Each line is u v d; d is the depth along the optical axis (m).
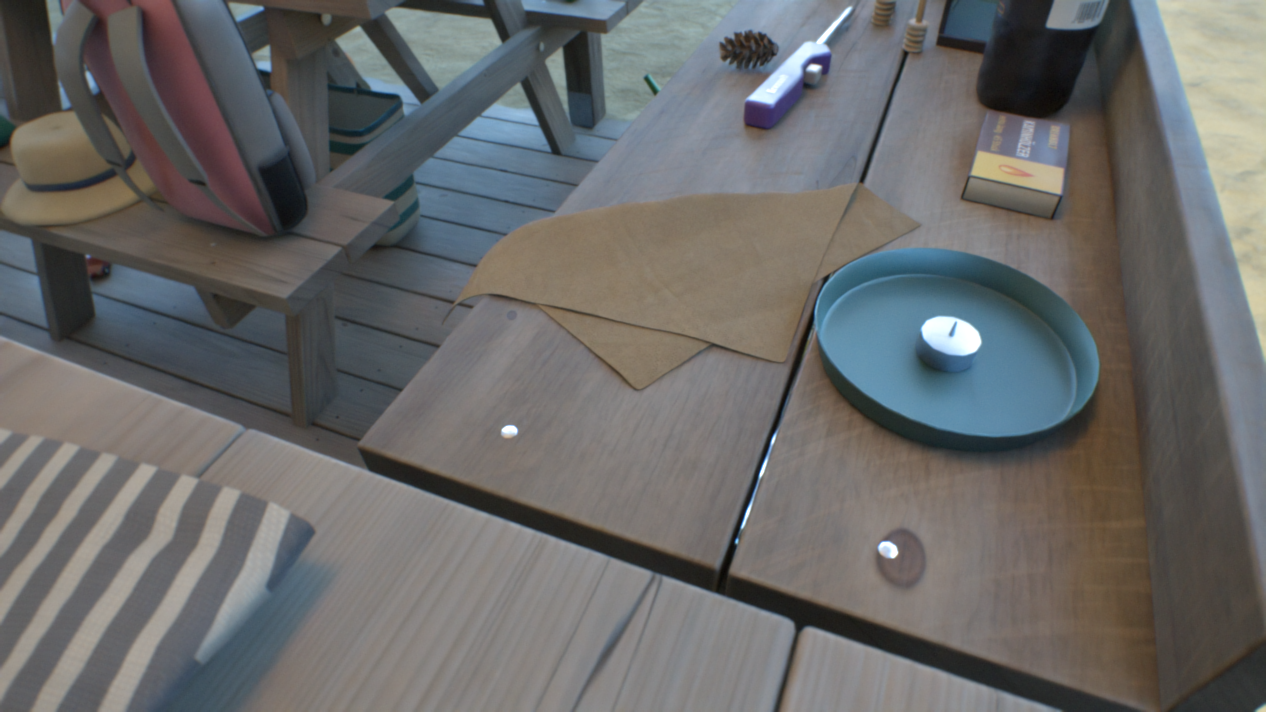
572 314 0.428
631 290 0.441
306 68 1.192
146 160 1.021
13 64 1.385
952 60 0.676
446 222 1.925
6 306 1.709
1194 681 0.247
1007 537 0.319
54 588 0.150
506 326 0.423
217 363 1.554
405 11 3.050
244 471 0.203
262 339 1.606
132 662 0.141
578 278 0.449
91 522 0.161
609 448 0.359
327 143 1.279
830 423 0.367
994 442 0.339
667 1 3.055
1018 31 0.552
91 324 1.654
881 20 0.735
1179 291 0.350
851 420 0.368
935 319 0.397
